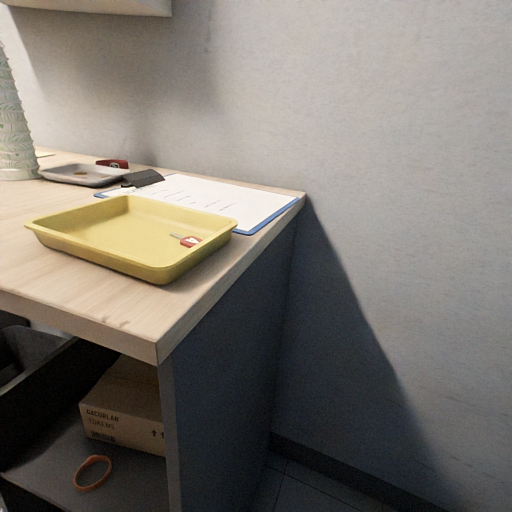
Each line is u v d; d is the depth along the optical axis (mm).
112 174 687
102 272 344
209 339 387
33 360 1154
